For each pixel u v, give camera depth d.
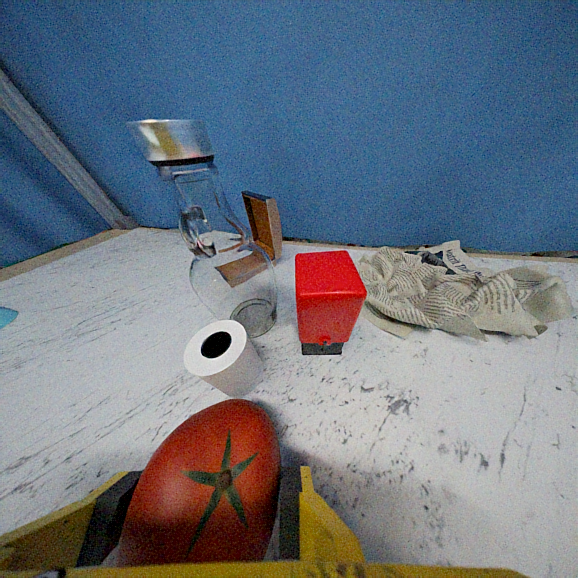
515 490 0.092
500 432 0.108
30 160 0.338
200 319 0.194
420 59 0.160
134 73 0.237
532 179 0.194
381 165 0.215
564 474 0.095
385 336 0.159
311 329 0.114
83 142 0.332
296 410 0.122
